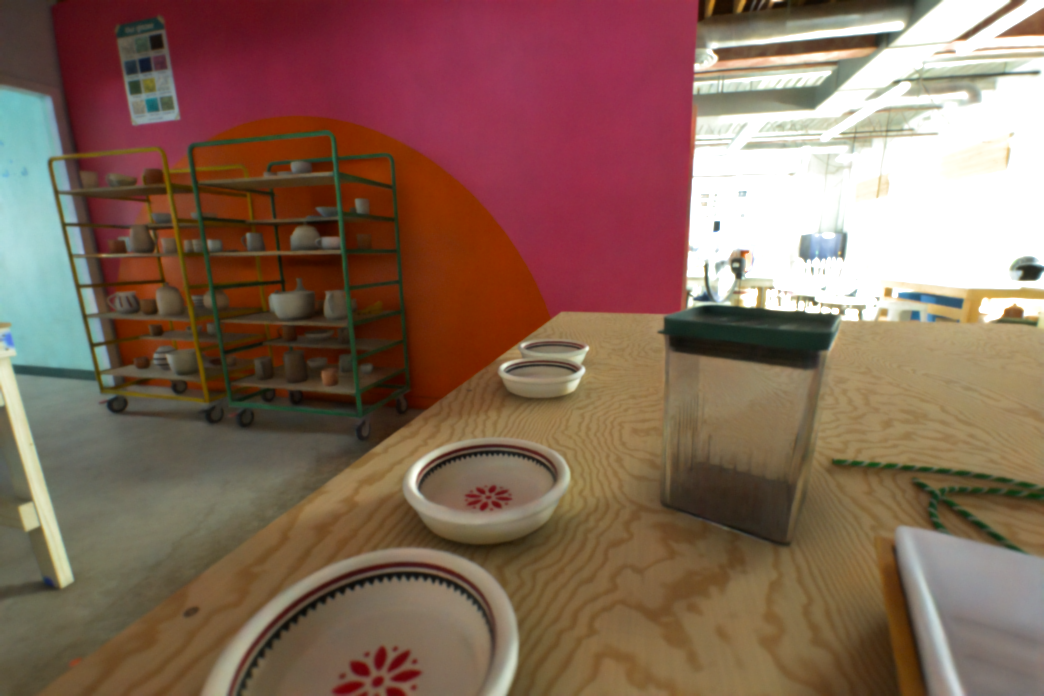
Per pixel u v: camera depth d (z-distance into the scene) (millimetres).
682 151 2422
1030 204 6154
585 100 2476
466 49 2560
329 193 2963
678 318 315
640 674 193
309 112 2869
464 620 211
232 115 3003
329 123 2853
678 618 224
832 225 12529
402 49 2643
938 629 157
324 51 2756
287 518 310
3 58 2916
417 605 222
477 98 2608
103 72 3169
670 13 2288
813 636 212
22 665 1154
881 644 207
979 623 190
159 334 3214
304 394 3369
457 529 271
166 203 3293
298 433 2732
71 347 3881
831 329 245
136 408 3182
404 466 388
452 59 2590
